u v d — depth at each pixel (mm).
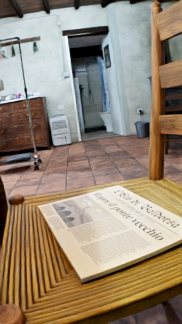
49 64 4257
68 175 2463
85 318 238
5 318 225
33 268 337
